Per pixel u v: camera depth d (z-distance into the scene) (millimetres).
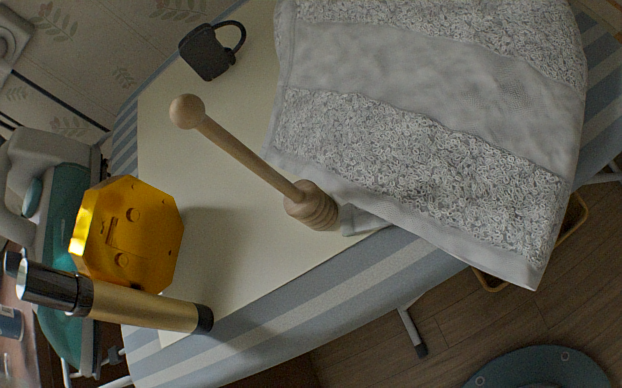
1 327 336
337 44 185
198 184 256
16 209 526
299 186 178
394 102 157
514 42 130
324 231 194
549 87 126
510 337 804
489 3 136
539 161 129
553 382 660
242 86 274
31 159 295
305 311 184
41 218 281
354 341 1013
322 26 188
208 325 202
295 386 889
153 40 422
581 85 123
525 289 829
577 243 789
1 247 577
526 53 128
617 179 698
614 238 727
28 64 345
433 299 949
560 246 814
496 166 137
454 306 913
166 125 310
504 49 133
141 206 214
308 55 200
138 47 420
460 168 143
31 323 359
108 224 191
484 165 139
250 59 283
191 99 107
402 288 165
